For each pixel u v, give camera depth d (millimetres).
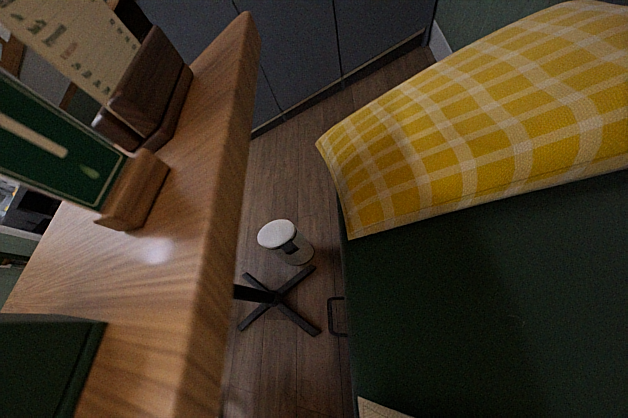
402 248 296
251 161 1419
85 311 140
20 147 97
